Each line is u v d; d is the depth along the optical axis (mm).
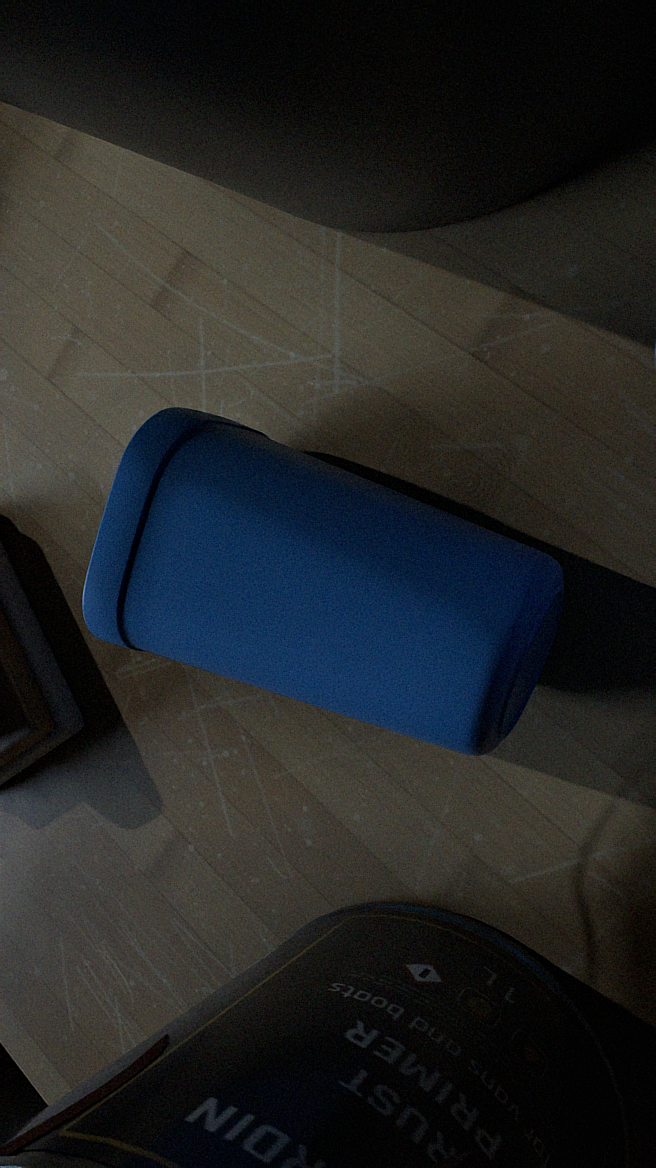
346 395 253
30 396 309
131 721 287
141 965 285
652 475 215
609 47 173
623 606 218
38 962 306
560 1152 176
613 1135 202
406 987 195
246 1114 146
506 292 232
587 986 221
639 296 217
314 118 152
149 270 286
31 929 307
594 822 221
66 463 301
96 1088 160
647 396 216
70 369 300
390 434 247
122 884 289
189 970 277
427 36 137
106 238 294
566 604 225
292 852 260
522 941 229
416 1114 158
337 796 254
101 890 293
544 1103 182
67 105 141
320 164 176
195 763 276
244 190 207
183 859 278
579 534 223
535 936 227
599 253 221
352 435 252
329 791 255
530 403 229
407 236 245
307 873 258
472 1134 161
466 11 135
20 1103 1603
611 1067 214
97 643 294
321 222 244
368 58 136
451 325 239
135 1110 146
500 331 233
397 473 246
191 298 278
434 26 135
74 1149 136
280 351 263
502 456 233
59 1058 302
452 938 222
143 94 134
